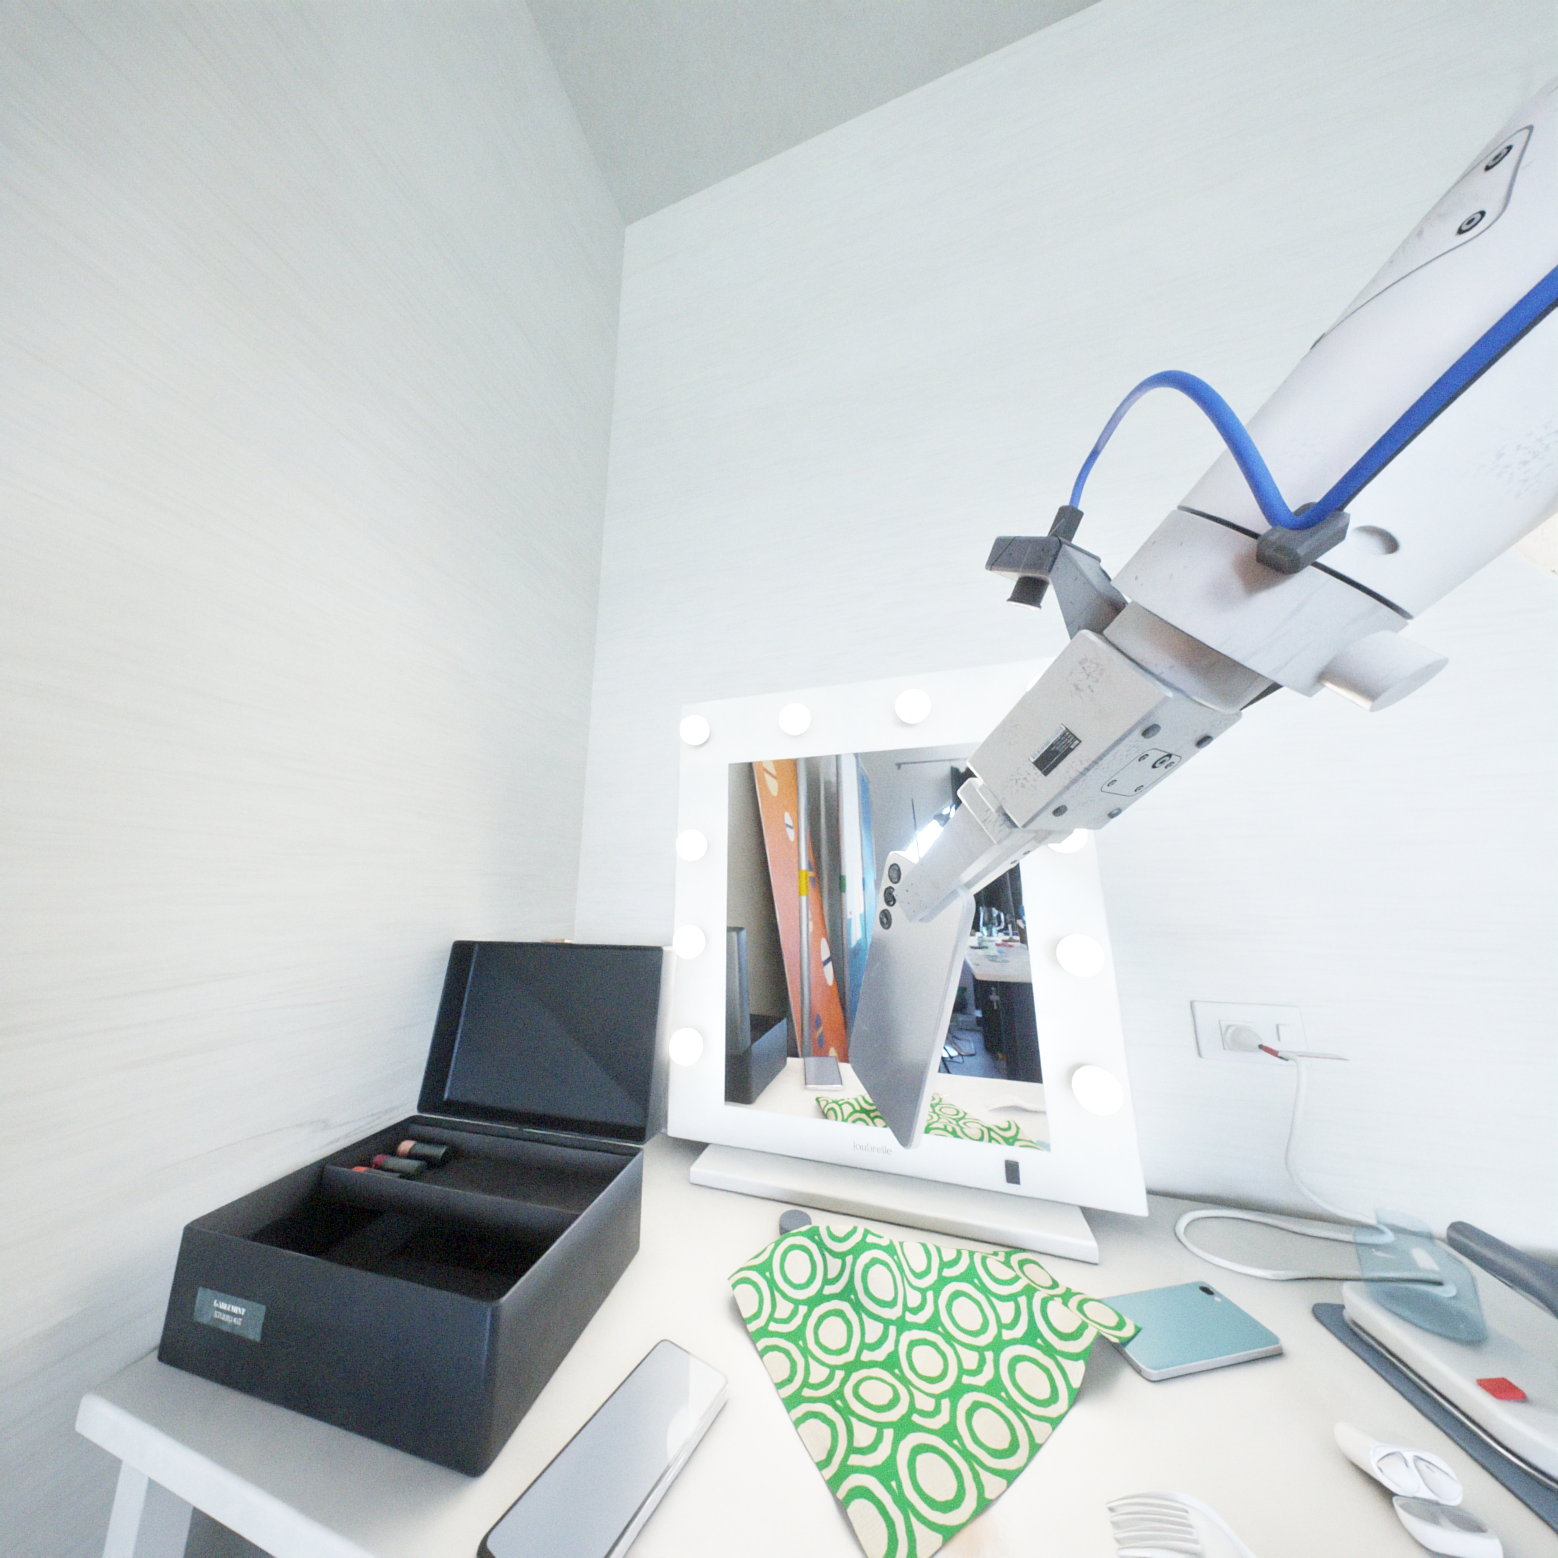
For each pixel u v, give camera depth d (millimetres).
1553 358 103
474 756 784
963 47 1076
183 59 502
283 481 561
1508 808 606
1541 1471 318
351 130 660
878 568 930
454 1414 334
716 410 1133
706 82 1122
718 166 1253
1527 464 111
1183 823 706
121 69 459
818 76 1114
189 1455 339
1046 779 195
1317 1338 422
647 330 1258
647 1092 607
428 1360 346
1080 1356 389
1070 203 953
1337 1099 603
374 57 697
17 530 389
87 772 415
